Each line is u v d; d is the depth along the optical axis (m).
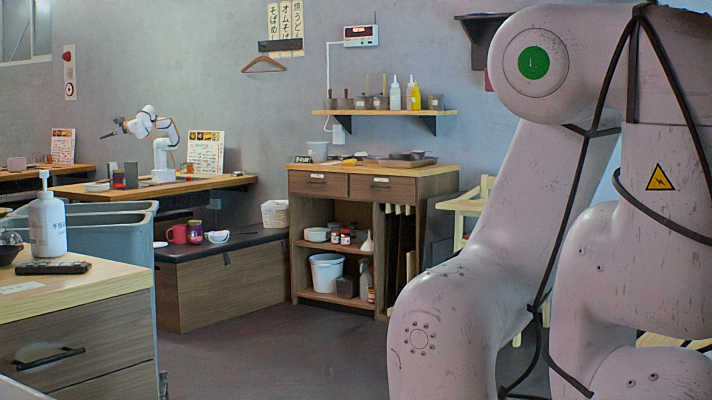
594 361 0.532
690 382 0.484
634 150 0.479
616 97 0.486
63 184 6.866
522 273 0.636
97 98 6.439
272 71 5.211
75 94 6.605
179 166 5.916
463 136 4.496
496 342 0.572
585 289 0.513
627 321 0.503
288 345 4.044
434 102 4.385
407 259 4.309
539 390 3.361
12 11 7.384
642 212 0.476
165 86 5.918
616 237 0.496
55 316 1.503
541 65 0.488
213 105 5.634
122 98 6.240
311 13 5.032
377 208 4.400
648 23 0.463
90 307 1.570
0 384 0.172
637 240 0.479
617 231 0.496
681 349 0.511
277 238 4.793
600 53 0.478
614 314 0.507
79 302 1.536
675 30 0.454
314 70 5.066
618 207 0.504
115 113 6.313
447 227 4.356
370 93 4.834
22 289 1.492
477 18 4.141
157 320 4.336
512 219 0.649
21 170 6.170
